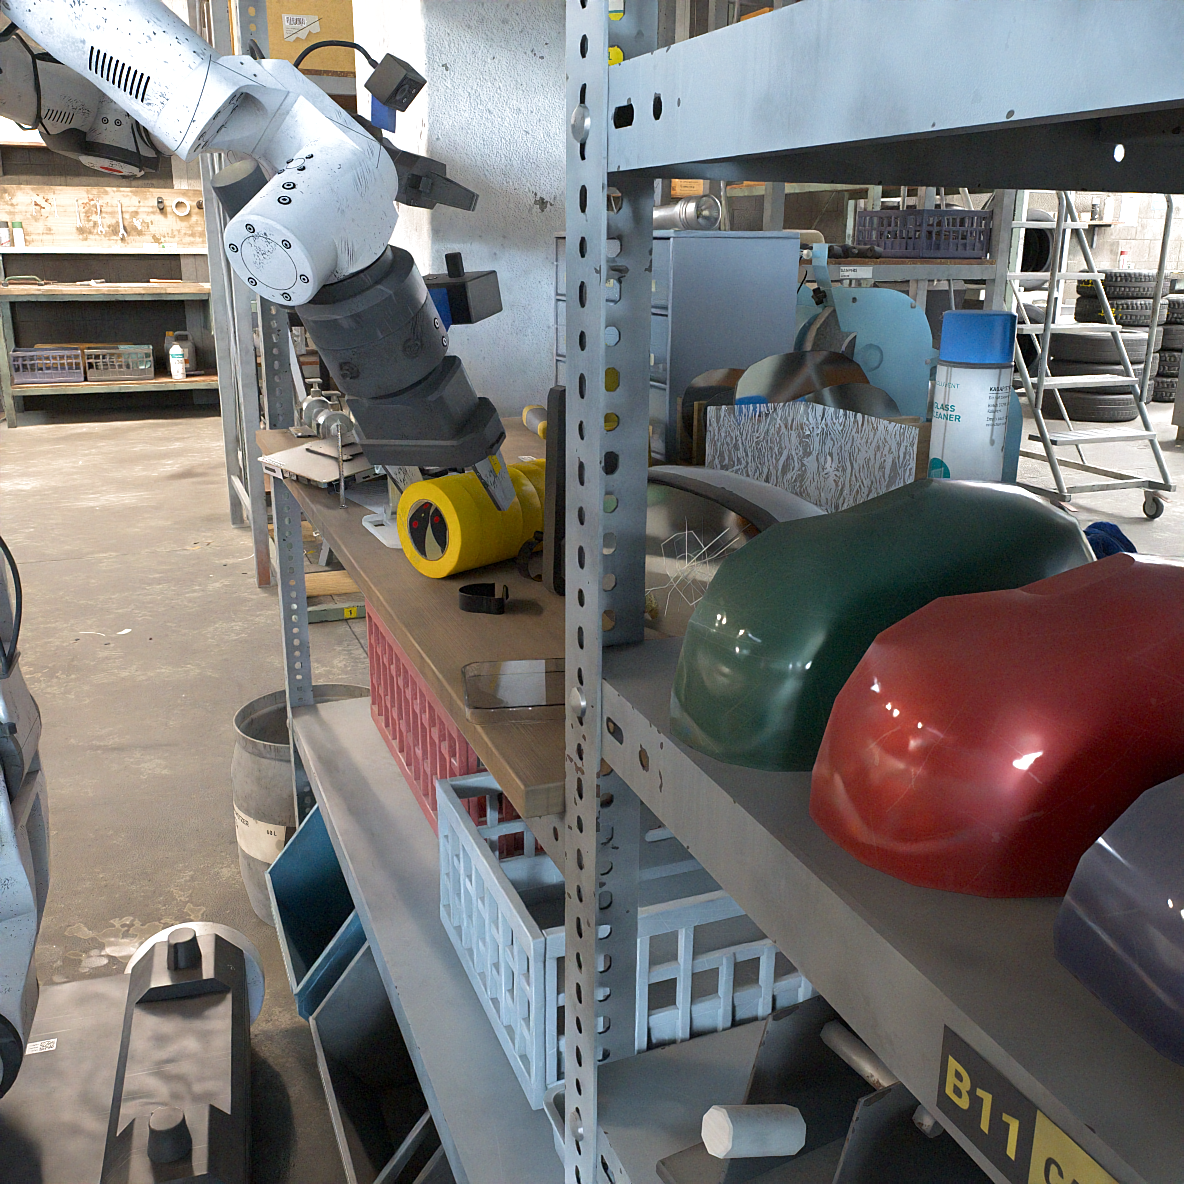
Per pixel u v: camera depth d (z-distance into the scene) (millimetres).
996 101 252
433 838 1389
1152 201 11008
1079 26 229
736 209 9420
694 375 1372
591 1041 568
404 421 838
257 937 1976
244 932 1990
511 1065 996
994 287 4177
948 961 315
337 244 720
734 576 434
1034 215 8137
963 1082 296
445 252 1726
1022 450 5765
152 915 2037
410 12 1676
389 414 838
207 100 691
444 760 1330
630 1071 614
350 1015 1393
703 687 433
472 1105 962
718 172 505
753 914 398
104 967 1891
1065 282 10886
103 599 3804
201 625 3558
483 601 823
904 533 434
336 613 3598
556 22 1695
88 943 1955
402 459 867
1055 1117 267
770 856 382
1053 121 250
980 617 357
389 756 1608
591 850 539
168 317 8033
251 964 1667
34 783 1306
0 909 1233
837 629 416
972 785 340
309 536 4546
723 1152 465
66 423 7356
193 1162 1219
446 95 1665
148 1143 1225
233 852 2248
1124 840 300
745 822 397
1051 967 313
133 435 6935
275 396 1639
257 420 3799
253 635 3473
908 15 276
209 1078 1371
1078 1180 261
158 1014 1483
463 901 1109
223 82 696
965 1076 295
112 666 3213
